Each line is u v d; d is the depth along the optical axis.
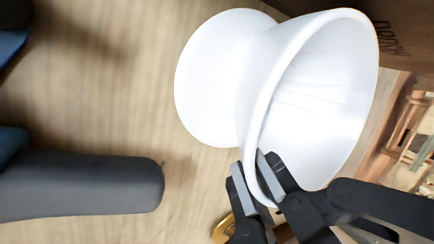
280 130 0.155
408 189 4.509
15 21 0.065
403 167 4.637
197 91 0.139
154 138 0.141
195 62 0.130
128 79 0.118
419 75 3.400
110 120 0.121
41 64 0.090
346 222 0.067
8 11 0.058
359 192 0.059
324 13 0.065
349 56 0.112
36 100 0.094
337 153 0.131
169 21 0.117
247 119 0.072
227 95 0.151
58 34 0.089
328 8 0.108
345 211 0.061
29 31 0.081
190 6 0.119
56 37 0.089
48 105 0.099
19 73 0.086
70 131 0.110
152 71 0.124
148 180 0.103
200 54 0.130
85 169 0.088
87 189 0.085
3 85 0.084
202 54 0.131
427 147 2.980
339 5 0.098
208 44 0.130
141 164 0.110
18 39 0.079
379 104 2.544
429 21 0.080
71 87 0.102
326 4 0.104
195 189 0.180
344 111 0.132
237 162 0.109
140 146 0.138
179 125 0.147
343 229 3.407
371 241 2.997
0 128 0.082
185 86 0.133
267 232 0.076
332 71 0.127
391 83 2.556
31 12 0.073
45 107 0.098
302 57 0.133
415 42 0.102
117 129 0.125
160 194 0.109
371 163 3.689
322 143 0.138
